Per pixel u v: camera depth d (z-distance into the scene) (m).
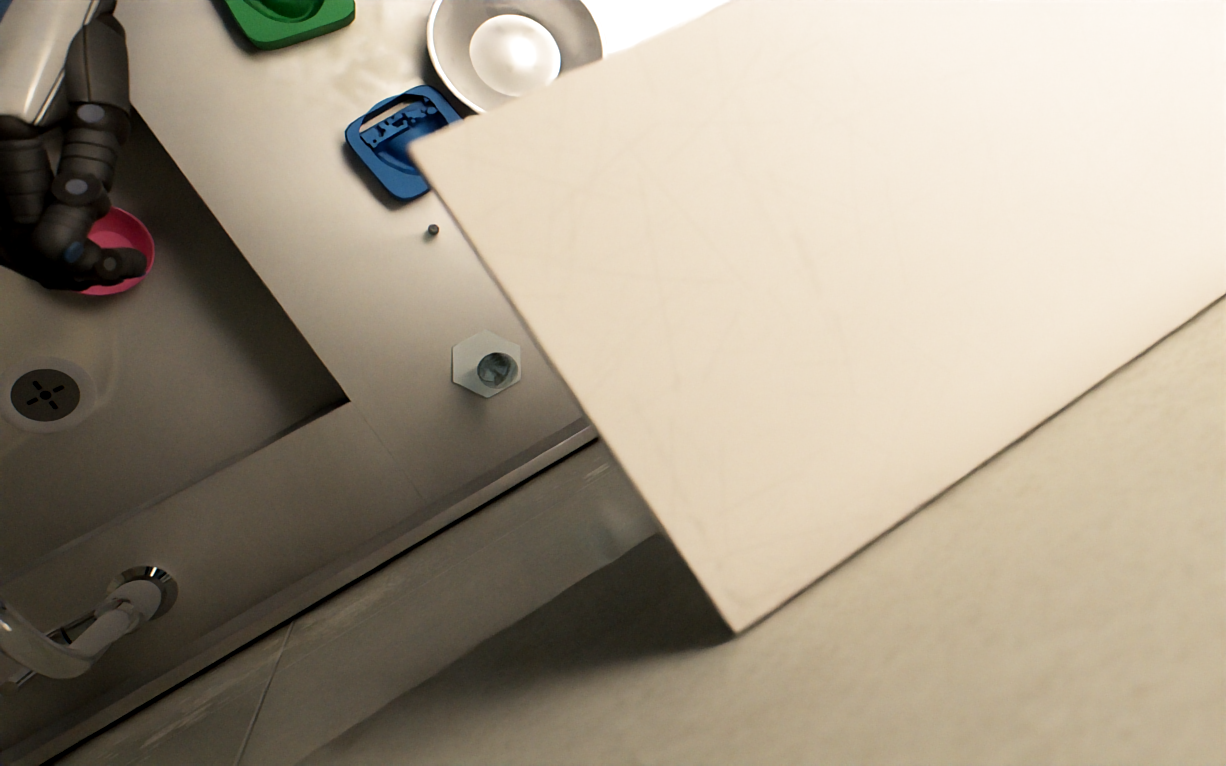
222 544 1.159
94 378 1.263
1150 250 0.640
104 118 0.741
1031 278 0.606
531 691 0.613
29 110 0.716
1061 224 0.614
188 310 1.300
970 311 0.590
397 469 1.229
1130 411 0.578
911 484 0.578
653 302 0.517
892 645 0.464
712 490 0.532
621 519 0.867
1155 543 0.439
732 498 0.536
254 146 1.162
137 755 0.901
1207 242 0.658
